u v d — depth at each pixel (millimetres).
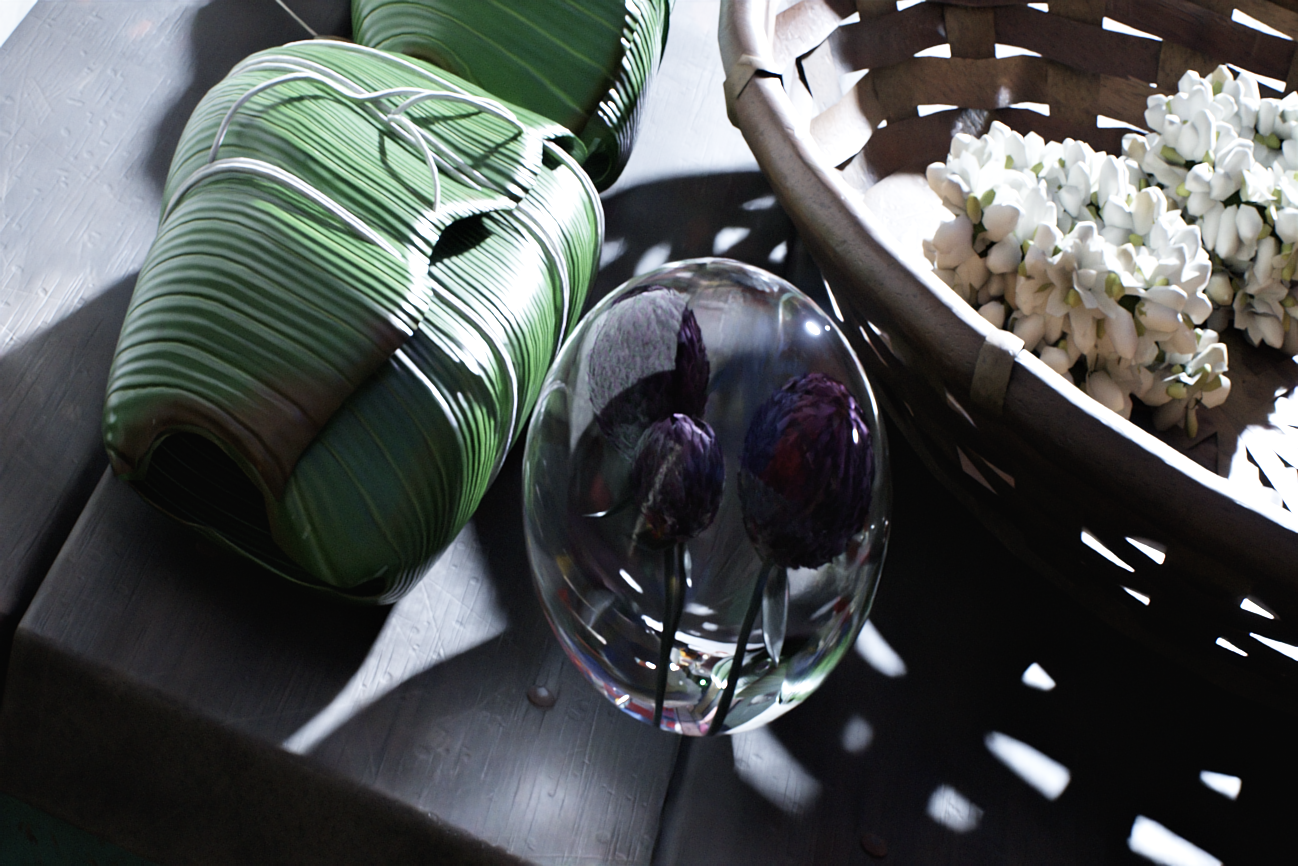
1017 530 718
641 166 813
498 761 596
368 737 589
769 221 813
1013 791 647
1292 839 667
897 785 634
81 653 580
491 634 628
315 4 823
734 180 825
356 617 617
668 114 842
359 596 601
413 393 606
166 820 588
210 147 632
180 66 769
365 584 620
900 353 702
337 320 604
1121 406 749
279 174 622
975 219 748
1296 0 910
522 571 649
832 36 842
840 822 618
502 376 627
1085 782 658
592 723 616
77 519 630
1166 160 831
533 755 602
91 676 579
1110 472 647
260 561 600
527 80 759
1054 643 697
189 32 784
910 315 671
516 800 589
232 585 612
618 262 768
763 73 733
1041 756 660
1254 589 662
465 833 577
